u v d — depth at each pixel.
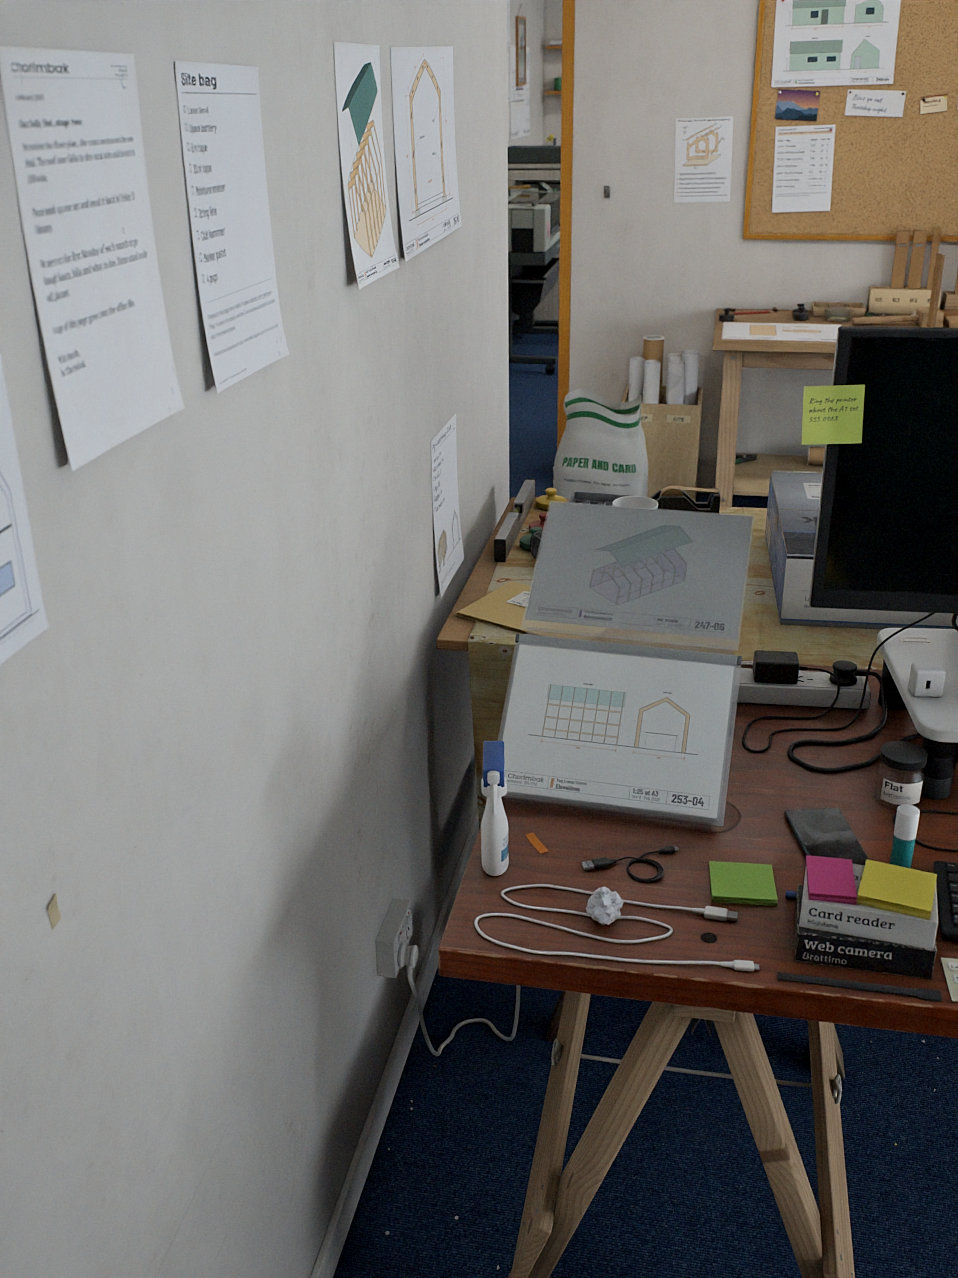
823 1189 1.659
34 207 0.902
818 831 1.589
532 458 5.657
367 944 1.992
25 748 0.942
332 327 1.603
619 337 4.976
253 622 1.396
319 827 1.694
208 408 1.234
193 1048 1.308
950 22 4.300
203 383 1.218
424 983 2.391
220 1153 1.407
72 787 1.017
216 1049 1.373
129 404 1.051
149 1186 1.221
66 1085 1.041
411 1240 1.934
